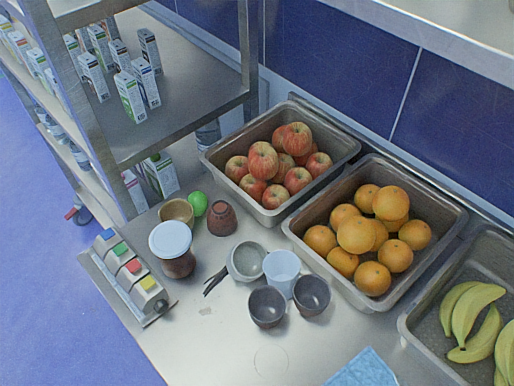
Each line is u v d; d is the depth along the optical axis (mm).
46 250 1930
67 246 1943
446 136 811
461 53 397
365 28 815
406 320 668
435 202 846
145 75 922
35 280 1827
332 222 865
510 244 760
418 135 864
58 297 1773
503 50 370
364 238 735
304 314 744
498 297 732
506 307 780
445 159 844
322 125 994
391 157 911
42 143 2415
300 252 823
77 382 1543
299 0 908
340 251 790
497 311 741
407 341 689
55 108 1007
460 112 757
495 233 775
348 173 879
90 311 1730
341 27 860
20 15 633
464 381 603
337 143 982
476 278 821
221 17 1172
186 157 1396
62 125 965
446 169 857
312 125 1019
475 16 412
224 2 1121
